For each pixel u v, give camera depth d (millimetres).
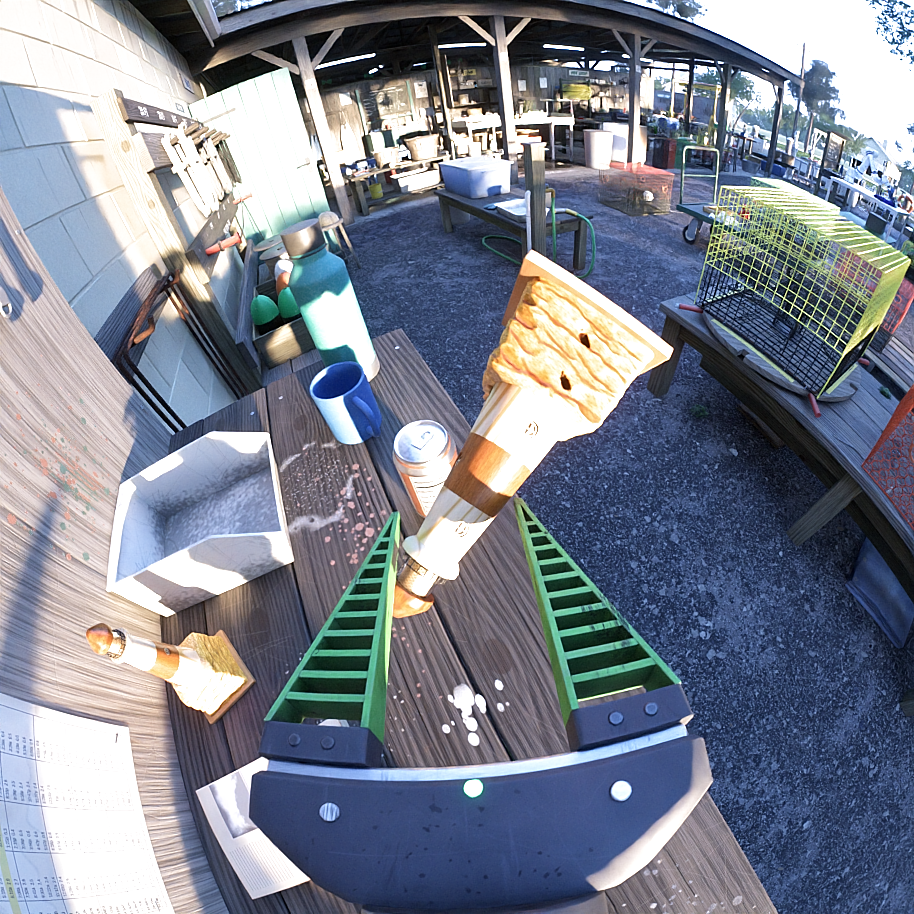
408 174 4400
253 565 414
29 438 264
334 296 491
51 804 104
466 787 75
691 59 4318
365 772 87
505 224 2386
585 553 1311
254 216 2749
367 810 70
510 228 2357
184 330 1124
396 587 185
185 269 1008
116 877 105
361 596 148
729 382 1528
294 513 489
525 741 296
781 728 779
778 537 1189
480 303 2412
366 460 528
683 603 1133
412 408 578
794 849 482
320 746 90
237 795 256
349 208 3936
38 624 202
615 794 66
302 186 2741
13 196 275
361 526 464
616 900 176
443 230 3444
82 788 146
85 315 549
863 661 791
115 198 706
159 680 341
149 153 656
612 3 2265
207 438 455
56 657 207
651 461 1502
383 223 3918
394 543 179
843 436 859
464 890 51
